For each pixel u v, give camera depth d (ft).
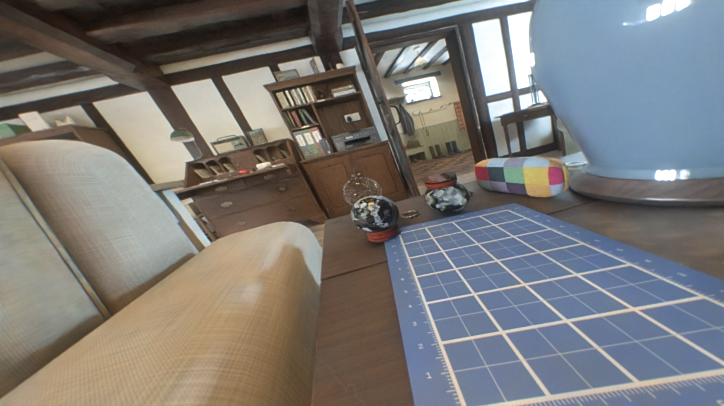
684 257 0.365
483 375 0.260
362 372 0.306
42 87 6.275
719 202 0.460
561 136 6.624
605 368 0.238
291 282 0.776
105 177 0.993
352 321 0.403
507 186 0.815
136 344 0.490
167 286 0.764
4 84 5.434
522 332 0.299
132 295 0.927
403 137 16.207
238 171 7.124
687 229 0.427
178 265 1.149
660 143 0.487
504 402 0.231
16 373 0.601
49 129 5.781
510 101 8.592
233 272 0.750
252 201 6.536
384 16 6.907
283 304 0.657
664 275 0.331
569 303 0.324
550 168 0.658
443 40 11.252
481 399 0.238
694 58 0.378
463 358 0.284
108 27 4.568
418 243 0.615
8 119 6.420
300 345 0.610
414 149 15.354
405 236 0.678
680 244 0.394
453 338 0.314
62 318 0.729
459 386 0.255
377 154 6.869
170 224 1.216
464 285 0.412
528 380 0.244
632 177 0.566
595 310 0.304
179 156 7.384
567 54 0.491
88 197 0.909
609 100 0.491
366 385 0.288
